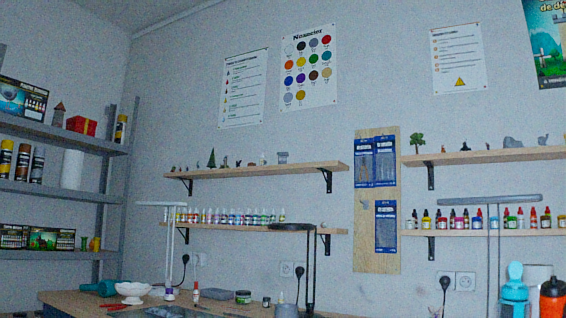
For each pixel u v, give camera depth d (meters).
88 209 2.177
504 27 1.222
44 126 1.670
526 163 1.125
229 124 1.841
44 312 1.292
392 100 1.417
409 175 1.335
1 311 1.635
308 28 1.690
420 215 1.289
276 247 1.579
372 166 1.378
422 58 1.378
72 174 1.823
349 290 1.378
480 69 1.251
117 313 1.127
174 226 1.686
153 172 2.098
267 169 1.514
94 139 1.932
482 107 1.231
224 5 2.035
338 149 1.505
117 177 2.290
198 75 2.036
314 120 1.588
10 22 1.732
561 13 1.112
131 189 2.186
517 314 0.617
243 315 1.246
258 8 1.886
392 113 1.409
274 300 1.540
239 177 1.751
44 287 1.871
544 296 0.762
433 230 1.136
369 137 1.430
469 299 1.149
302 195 1.557
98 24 2.260
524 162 1.129
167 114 2.120
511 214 1.126
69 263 2.030
